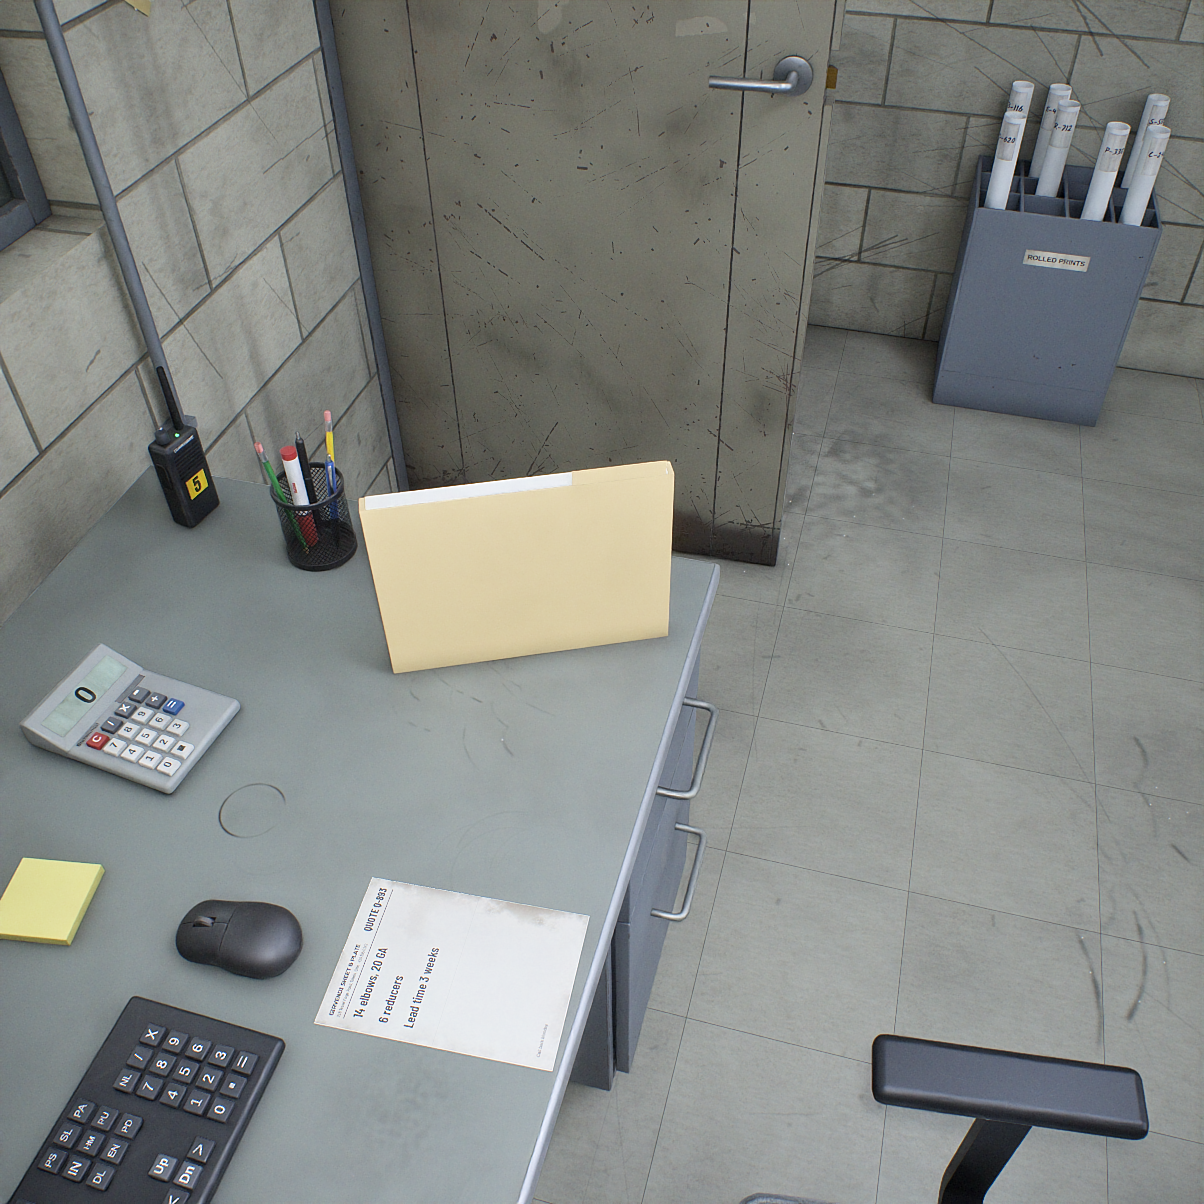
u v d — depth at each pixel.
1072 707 2.101
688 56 1.702
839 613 2.285
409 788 1.072
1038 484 2.584
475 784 1.075
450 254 2.038
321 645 1.208
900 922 1.783
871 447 2.690
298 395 1.917
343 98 1.867
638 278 1.983
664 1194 1.493
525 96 1.803
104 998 0.919
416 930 0.962
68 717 1.103
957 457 2.659
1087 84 2.496
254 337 1.748
